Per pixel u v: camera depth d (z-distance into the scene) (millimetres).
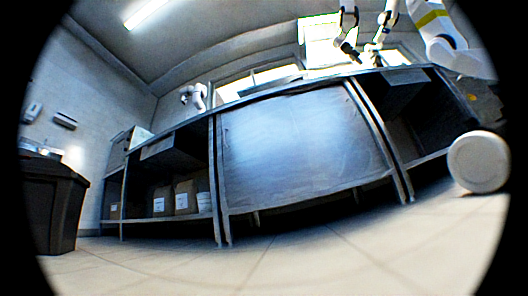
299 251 405
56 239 259
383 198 919
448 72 568
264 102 862
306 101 819
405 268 139
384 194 1051
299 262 318
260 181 704
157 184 1721
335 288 170
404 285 109
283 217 1225
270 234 817
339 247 341
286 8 1477
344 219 699
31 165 236
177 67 1892
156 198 1146
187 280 270
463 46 203
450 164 279
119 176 1254
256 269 323
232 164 772
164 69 1973
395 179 534
